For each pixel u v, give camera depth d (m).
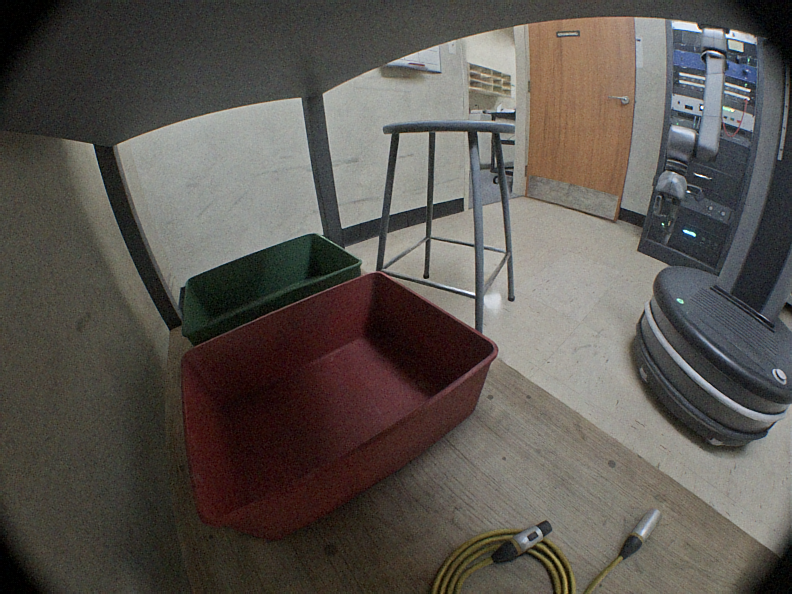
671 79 0.696
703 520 0.144
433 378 0.410
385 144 1.389
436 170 1.676
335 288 0.427
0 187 0.099
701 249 0.974
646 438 0.464
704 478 0.323
